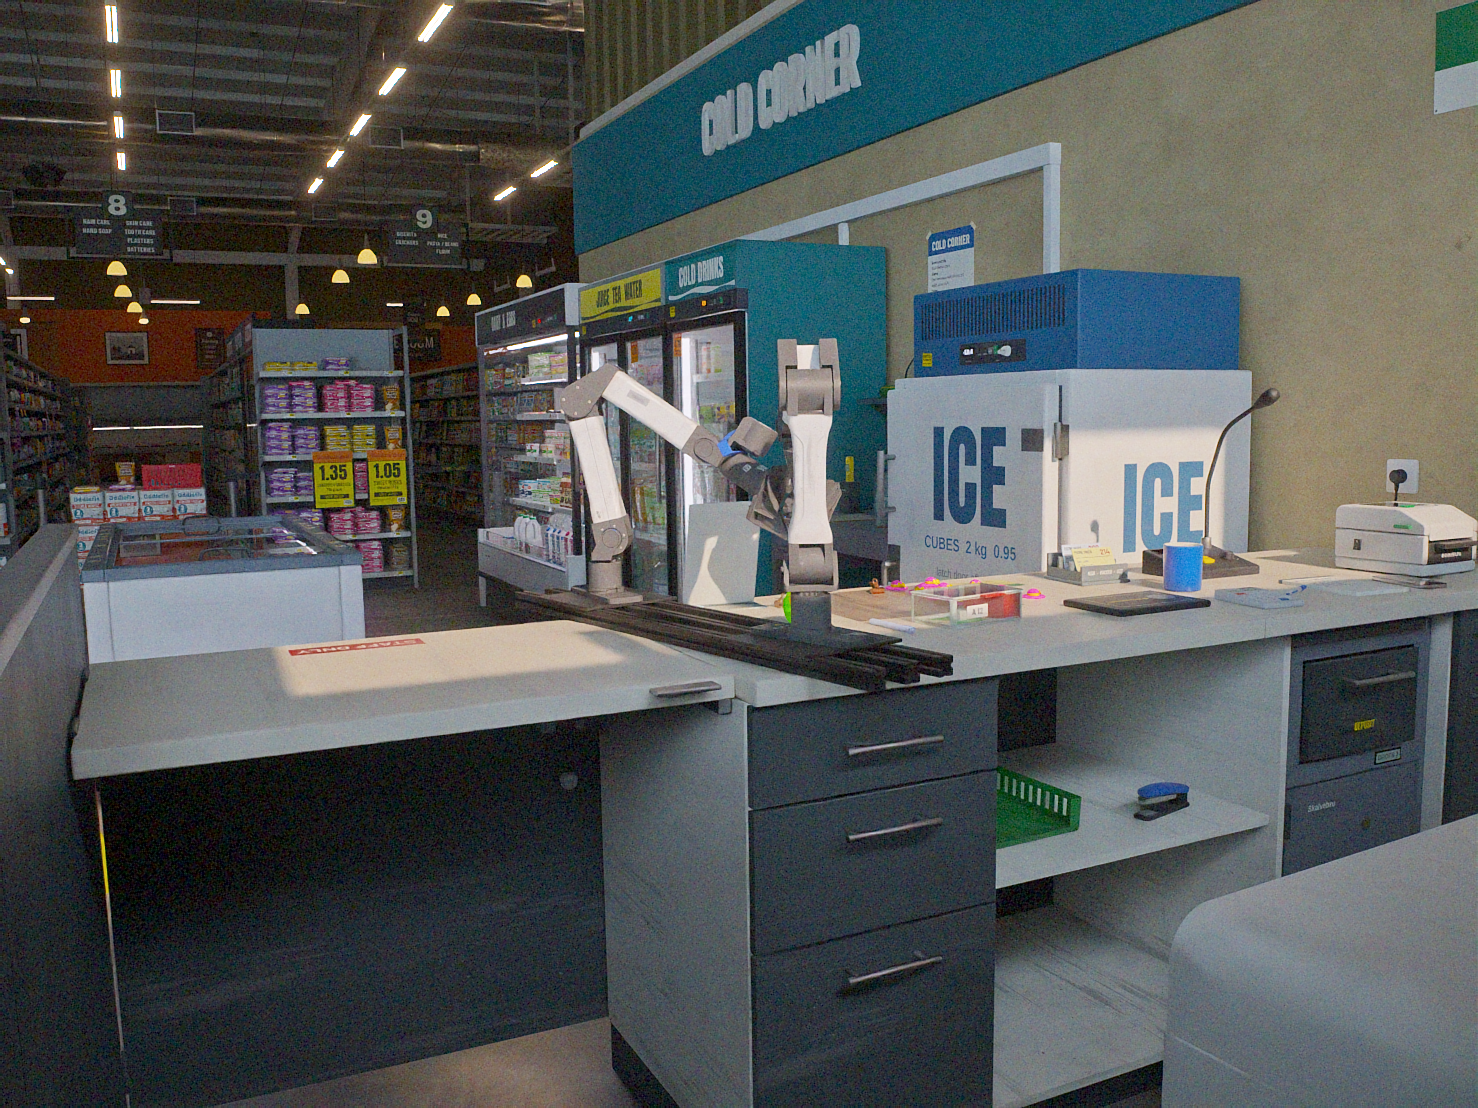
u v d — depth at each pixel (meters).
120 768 1.452
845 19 5.212
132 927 2.019
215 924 2.077
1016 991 2.496
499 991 2.313
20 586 1.188
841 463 5.020
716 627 2.053
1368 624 2.453
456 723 1.627
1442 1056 0.825
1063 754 2.789
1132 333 3.245
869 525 4.349
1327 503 3.268
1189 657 2.499
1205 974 0.997
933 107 4.693
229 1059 2.106
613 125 7.733
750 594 2.472
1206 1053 0.998
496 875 2.290
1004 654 1.942
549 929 2.346
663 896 2.131
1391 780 2.506
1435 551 2.651
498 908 2.297
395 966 2.221
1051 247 4.134
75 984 1.312
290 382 9.126
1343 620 2.291
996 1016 2.394
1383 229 3.061
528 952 2.332
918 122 4.788
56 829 1.248
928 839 1.935
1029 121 4.246
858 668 1.685
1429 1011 0.851
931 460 3.599
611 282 5.984
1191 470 3.342
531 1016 2.346
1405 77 2.974
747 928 1.829
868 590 2.600
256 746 1.518
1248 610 2.281
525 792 2.300
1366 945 0.949
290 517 5.697
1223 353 3.398
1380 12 3.020
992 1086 2.043
